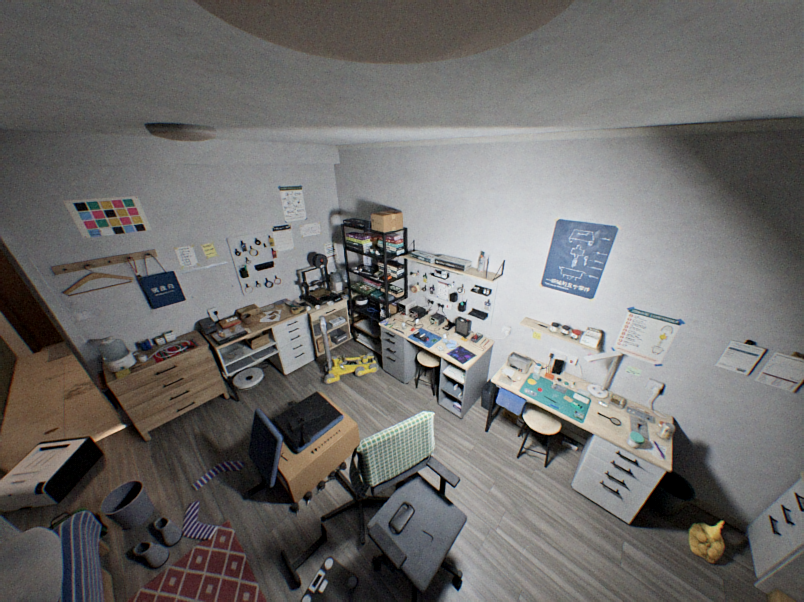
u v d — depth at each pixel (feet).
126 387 8.063
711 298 5.777
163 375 8.669
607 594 5.802
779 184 4.737
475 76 2.265
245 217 10.322
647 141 5.608
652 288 6.368
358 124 5.207
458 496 7.498
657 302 6.396
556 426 7.741
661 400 7.024
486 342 9.673
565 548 6.491
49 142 6.395
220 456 8.514
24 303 12.650
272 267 11.584
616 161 6.026
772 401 5.702
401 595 5.788
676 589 5.870
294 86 2.569
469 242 9.136
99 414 9.926
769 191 4.830
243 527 6.862
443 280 10.349
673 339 6.435
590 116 4.277
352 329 14.285
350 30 0.899
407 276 11.556
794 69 2.092
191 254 9.416
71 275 7.542
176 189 8.634
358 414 9.928
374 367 11.706
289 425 7.974
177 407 9.244
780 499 6.036
